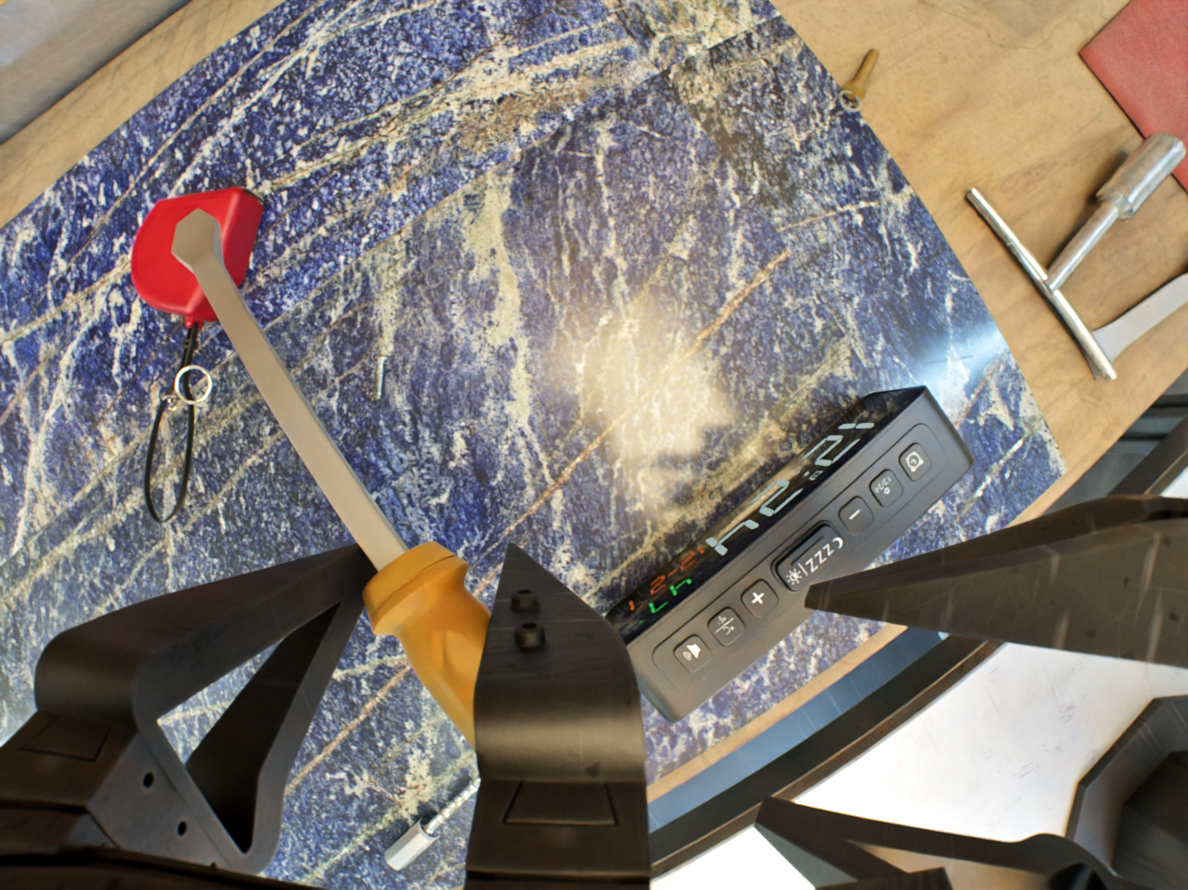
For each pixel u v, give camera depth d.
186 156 0.310
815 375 0.327
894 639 0.980
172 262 0.280
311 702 0.113
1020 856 0.095
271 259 0.314
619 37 0.318
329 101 0.313
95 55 0.300
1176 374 0.339
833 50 0.325
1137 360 0.337
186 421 0.314
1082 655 0.339
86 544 0.312
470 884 0.055
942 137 0.329
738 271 0.324
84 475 0.311
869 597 0.091
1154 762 0.335
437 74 0.315
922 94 0.328
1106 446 0.337
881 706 0.367
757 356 0.325
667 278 0.322
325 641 0.120
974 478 0.332
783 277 0.325
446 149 0.316
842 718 0.382
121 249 0.309
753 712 0.329
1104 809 0.334
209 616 0.087
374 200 0.315
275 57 0.310
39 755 0.060
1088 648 0.068
